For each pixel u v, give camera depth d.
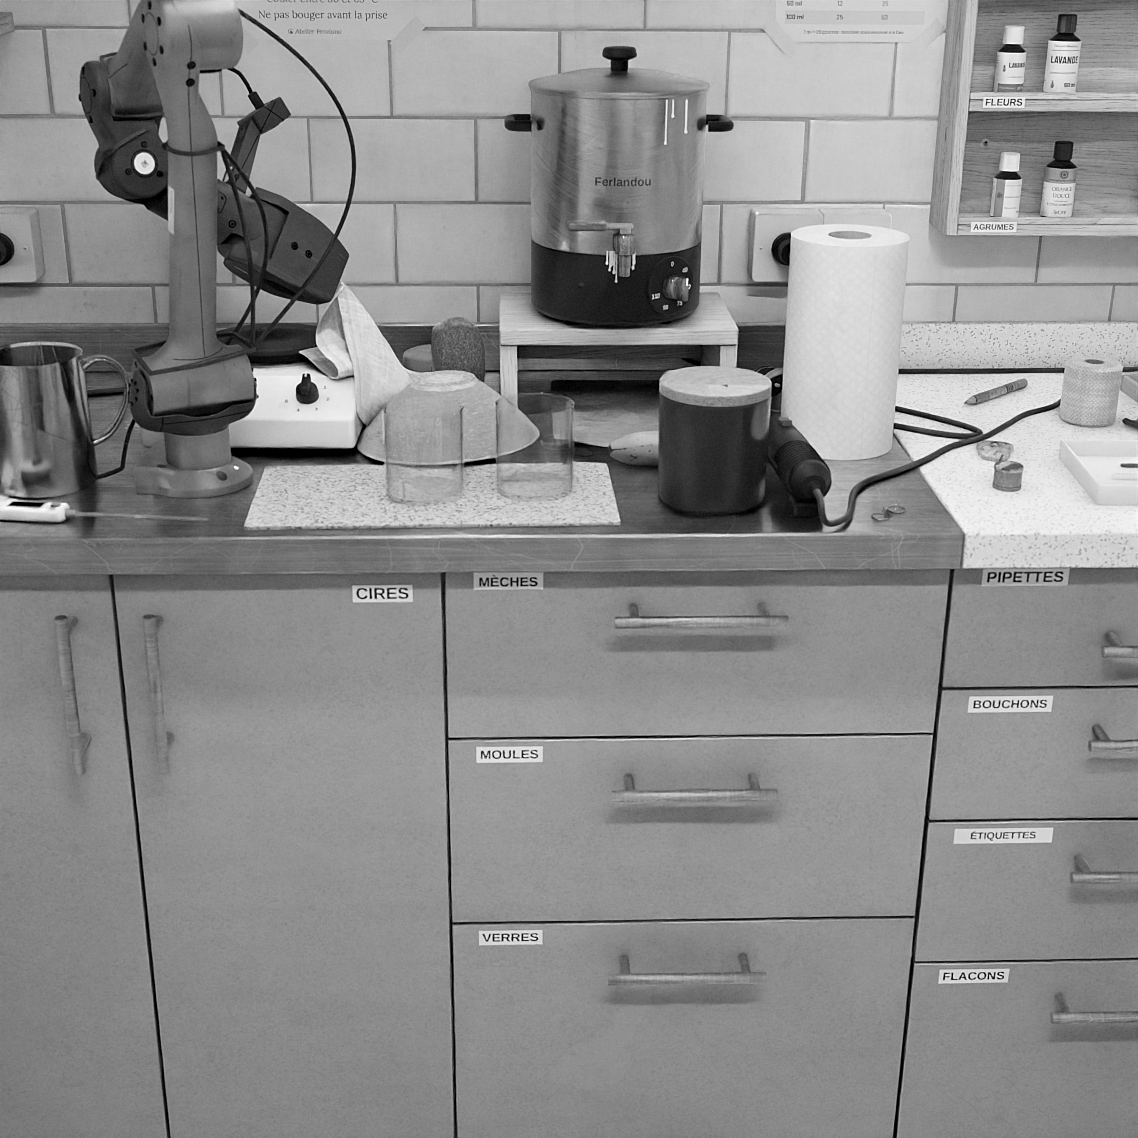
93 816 1.716
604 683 1.681
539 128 1.839
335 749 1.697
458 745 1.701
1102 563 1.619
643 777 1.723
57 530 1.589
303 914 1.770
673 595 1.647
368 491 1.686
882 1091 1.886
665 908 1.784
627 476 1.748
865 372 1.768
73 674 1.613
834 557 1.606
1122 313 2.142
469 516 1.621
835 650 1.676
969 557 1.611
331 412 1.790
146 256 2.070
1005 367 2.148
